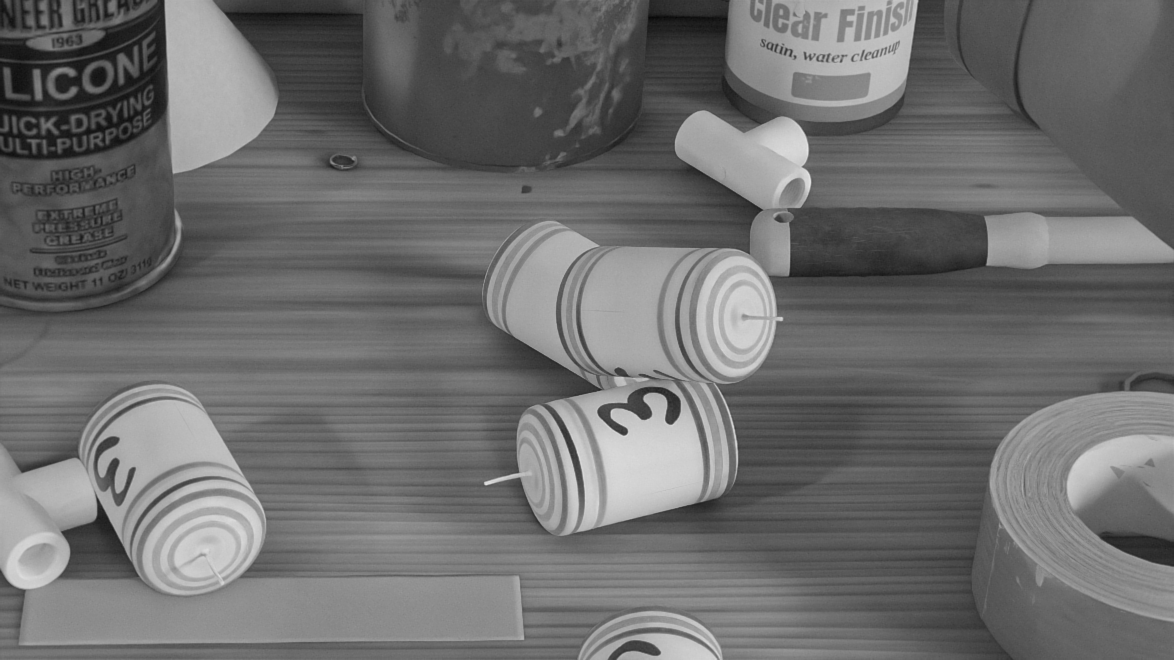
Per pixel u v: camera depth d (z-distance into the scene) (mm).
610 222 1203
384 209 1202
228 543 974
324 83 1287
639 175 1236
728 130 1221
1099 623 945
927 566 1025
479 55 1198
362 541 1020
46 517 987
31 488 997
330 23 1333
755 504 1049
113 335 1116
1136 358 1141
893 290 1172
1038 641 969
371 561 1011
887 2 1238
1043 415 1025
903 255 1161
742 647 983
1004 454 1004
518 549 1021
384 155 1238
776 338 1139
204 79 1228
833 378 1118
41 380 1089
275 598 990
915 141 1272
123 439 989
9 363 1097
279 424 1074
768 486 1059
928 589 1014
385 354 1116
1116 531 1043
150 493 964
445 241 1185
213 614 981
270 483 1045
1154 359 1141
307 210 1199
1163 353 1145
